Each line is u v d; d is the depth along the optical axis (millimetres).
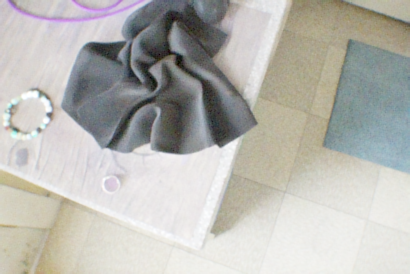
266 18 473
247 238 1282
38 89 466
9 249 1112
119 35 479
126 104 444
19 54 482
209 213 415
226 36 460
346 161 1331
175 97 450
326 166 1330
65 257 1297
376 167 1318
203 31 464
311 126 1372
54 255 1300
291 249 1263
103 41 478
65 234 1318
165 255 1282
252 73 455
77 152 441
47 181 434
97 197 425
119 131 442
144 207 420
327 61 1436
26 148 446
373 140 1339
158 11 481
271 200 1311
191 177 426
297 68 1435
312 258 1251
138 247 1294
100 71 452
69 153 441
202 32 465
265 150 1358
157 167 431
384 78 1399
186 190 422
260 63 458
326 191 1307
